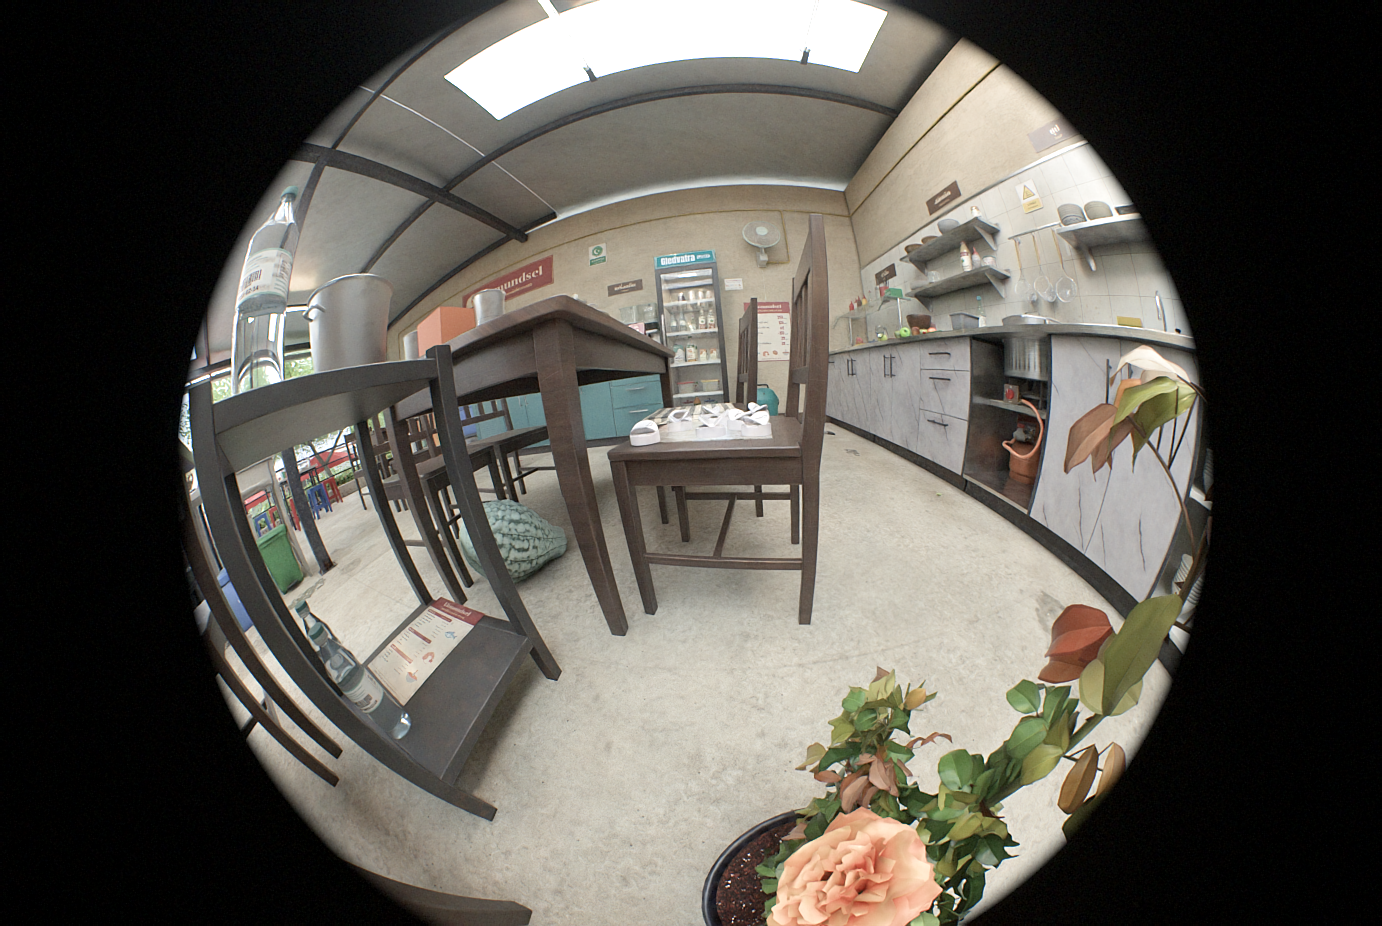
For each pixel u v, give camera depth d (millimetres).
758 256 2683
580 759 342
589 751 361
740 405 1278
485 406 2958
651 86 791
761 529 1113
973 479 1011
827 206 2311
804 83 659
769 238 2590
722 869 110
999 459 1030
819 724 383
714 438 599
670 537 1124
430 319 390
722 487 1582
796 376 698
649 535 1152
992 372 891
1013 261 650
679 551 1023
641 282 2910
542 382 451
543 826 196
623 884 121
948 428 1183
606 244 2742
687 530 1063
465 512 371
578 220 2610
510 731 369
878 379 1907
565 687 501
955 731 255
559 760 332
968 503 1027
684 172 2148
